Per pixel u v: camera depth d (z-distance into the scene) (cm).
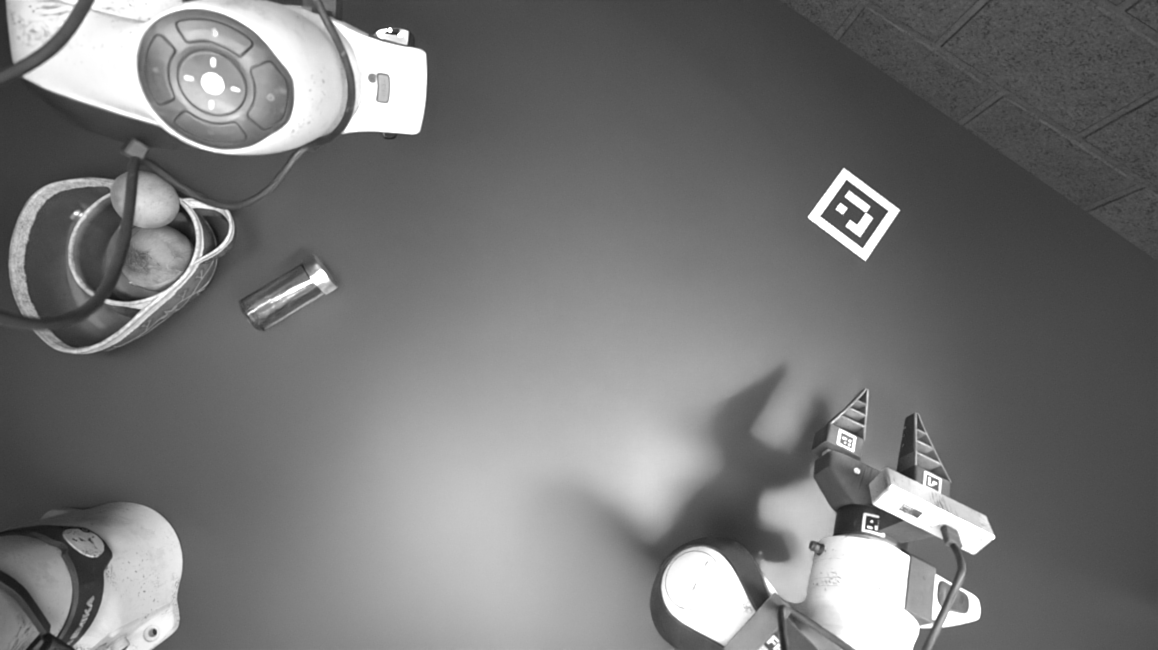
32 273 65.2
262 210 72.4
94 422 65.4
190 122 30.7
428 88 78.2
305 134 35.4
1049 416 76.9
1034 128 107.6
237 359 68.3
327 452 67.1
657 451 70.8
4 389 65.2
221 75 30.1
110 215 67.6
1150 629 72.1
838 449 57.9
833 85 84.6
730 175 79.9
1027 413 76.7
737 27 85.2
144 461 65.0
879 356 76.3
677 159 79.6
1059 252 82.4
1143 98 93.4
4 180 70.1
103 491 64.0
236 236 71.4
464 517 67.1
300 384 68.4
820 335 76.1
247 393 67.6
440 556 65.9
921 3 101.0
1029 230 82.7
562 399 71.1
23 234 65.0
